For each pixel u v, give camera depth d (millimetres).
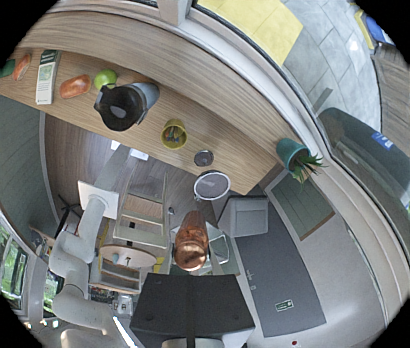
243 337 65
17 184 521
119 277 2474
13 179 448
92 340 81
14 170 450
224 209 1098
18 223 525
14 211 469
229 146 545
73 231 2008
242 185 701
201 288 113
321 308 682
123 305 6821
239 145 548
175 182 1647
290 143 321
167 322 69
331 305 621
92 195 533
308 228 1256
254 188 1165
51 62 146
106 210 609
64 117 315
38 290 585
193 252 211
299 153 307
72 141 1028
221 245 2313
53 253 229
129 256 1210
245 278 1650
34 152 741
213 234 1859
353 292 510
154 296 95
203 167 590
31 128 572
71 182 1328
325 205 1172
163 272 154
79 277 250
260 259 1611
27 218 719
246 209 1018
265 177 1853
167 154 522
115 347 100
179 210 1991
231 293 106
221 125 482
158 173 1522
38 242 793
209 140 514
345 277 672
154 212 1248
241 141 538
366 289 405
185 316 78
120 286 2497
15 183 485
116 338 127
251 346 925
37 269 761
